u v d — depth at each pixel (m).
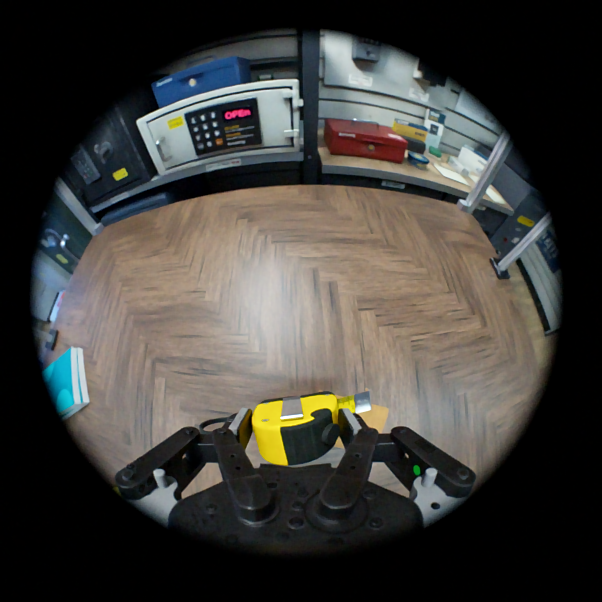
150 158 0.402
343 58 0.363
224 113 0.305
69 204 0.295
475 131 0.499
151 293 0.311
